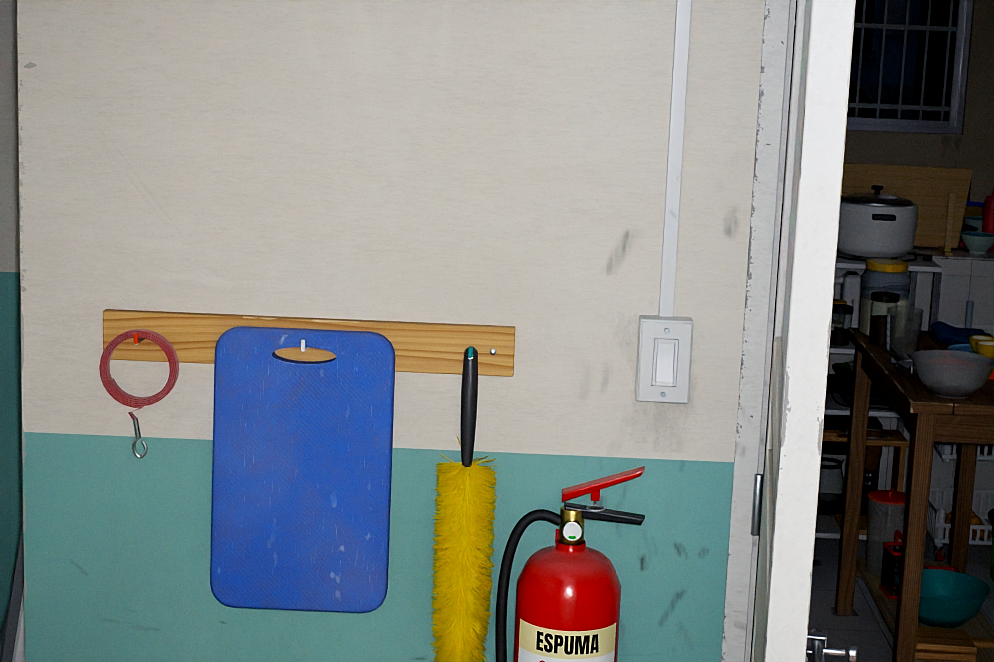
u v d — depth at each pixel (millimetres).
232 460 2592
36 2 2546
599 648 2551
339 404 2579
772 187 2578
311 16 2543
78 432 2665
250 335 2568
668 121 2562
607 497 2670
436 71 2554
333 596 2616
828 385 5799
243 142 2579
